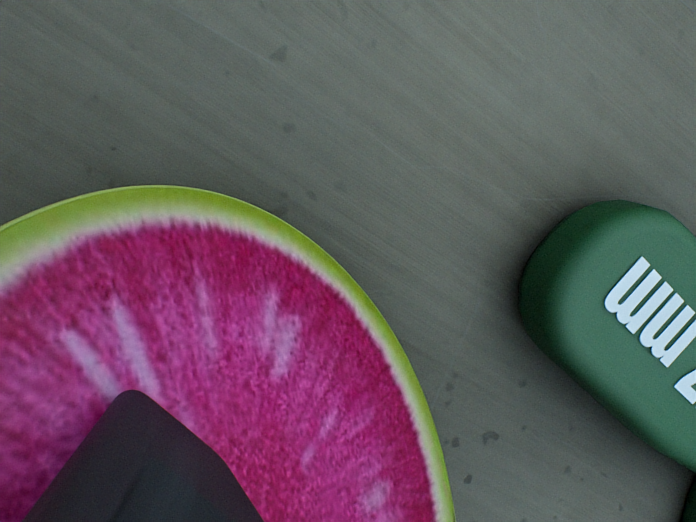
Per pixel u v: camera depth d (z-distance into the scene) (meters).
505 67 0.112
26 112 0.093
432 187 0.114
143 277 0.070
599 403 0.137
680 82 0.123
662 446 0.127
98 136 0.096
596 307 0.113
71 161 0.096
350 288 0.095
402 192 0.112
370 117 0.107
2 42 0.090
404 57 0.106
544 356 0.130
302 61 0.102
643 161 0.125
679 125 0.125
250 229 0.083
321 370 0.086
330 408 0.085
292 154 0.105
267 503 0.074
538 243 0.123
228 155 0.102
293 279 0.087
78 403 0.061
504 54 0.111
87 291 0.065
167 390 0.068
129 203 0.071
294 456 0.079
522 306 0.120
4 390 0.057
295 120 0.104
